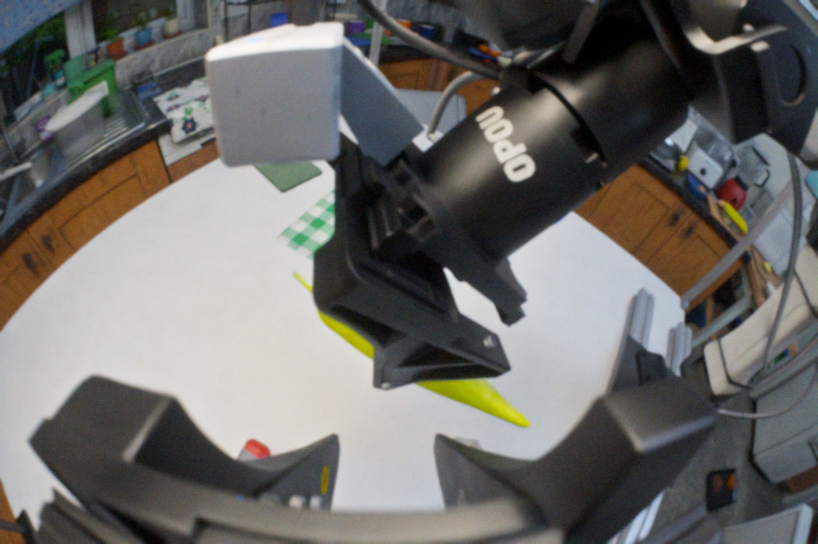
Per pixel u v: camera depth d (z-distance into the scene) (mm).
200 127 733
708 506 899
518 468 51
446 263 100
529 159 93
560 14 63
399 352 140
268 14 1058
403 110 85
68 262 363
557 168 92
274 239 490
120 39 654
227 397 329
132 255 413
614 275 587
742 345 196
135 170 648
